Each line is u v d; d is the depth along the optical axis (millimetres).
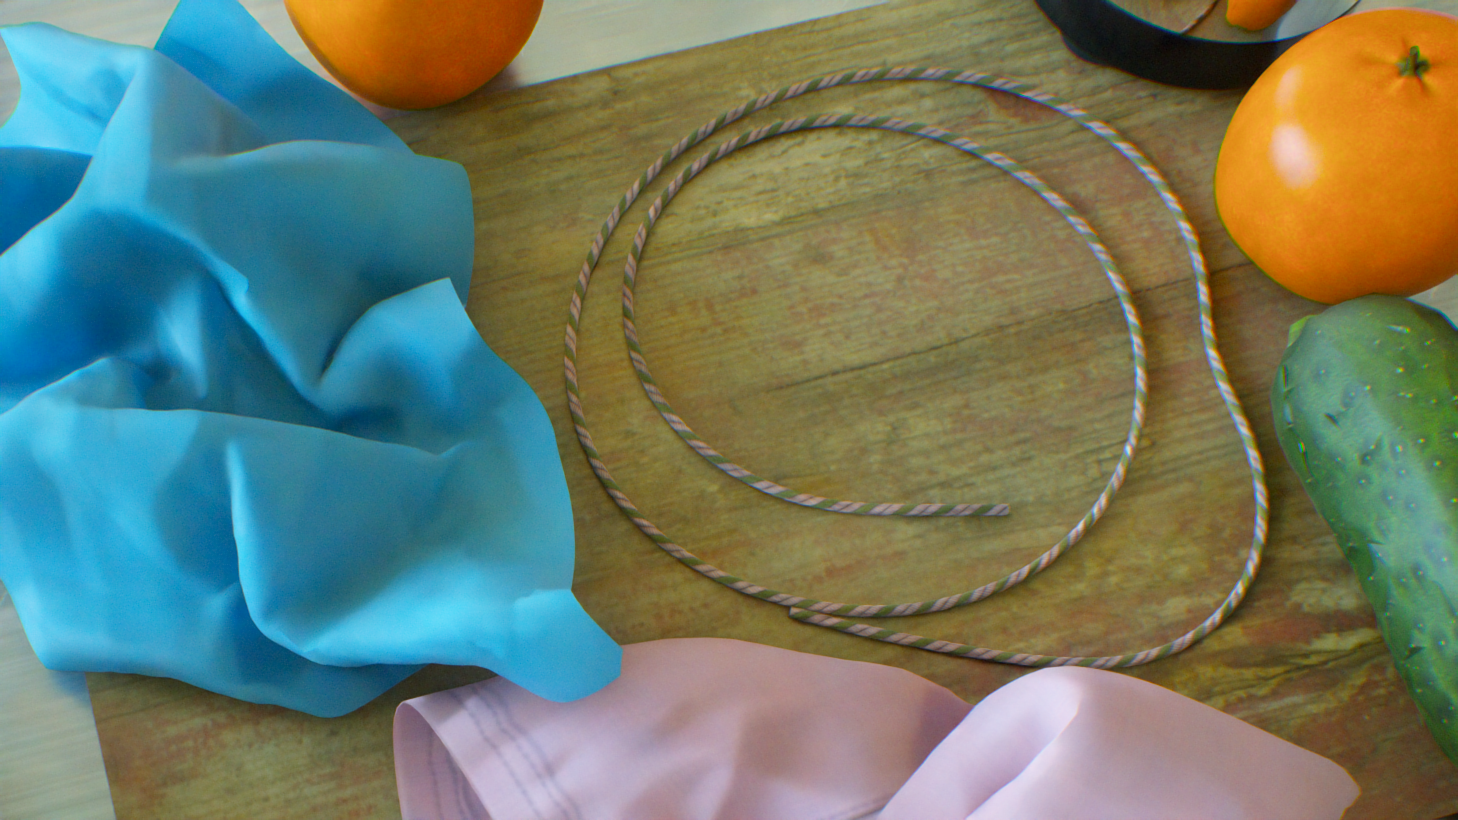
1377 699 418
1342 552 418
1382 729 416
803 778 381
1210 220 463
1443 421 389
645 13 490
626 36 487
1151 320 453
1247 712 417
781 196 466
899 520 434
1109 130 469
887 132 473
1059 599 427
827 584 428
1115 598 427
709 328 452
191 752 414
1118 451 440
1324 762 378
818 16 489
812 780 381
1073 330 452
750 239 461
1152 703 366
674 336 452
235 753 414
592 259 456
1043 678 371
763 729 383
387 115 478
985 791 372
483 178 468
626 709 388
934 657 422
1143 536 433
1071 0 466
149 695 419
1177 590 428
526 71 483
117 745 415
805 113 475
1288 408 416
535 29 488
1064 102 472
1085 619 425
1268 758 368
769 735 382
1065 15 471
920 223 463
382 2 422
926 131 469
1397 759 413
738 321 453
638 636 424
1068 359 449
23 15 490
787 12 490
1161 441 441
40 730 419
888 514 433
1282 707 418
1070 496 436
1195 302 455
